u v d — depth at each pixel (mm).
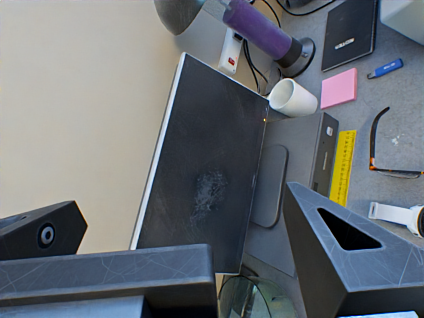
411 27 384
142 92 594
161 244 416
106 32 551
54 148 495
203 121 473
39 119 482
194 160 459
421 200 365
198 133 466
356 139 476
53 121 495
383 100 453
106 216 547
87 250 526
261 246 524
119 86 565
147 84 600
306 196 87
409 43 442
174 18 448
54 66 497
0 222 74
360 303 61
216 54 712
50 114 492
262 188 554
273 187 526
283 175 514
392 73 453
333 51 570
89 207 528
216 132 489
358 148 468
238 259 505
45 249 77
